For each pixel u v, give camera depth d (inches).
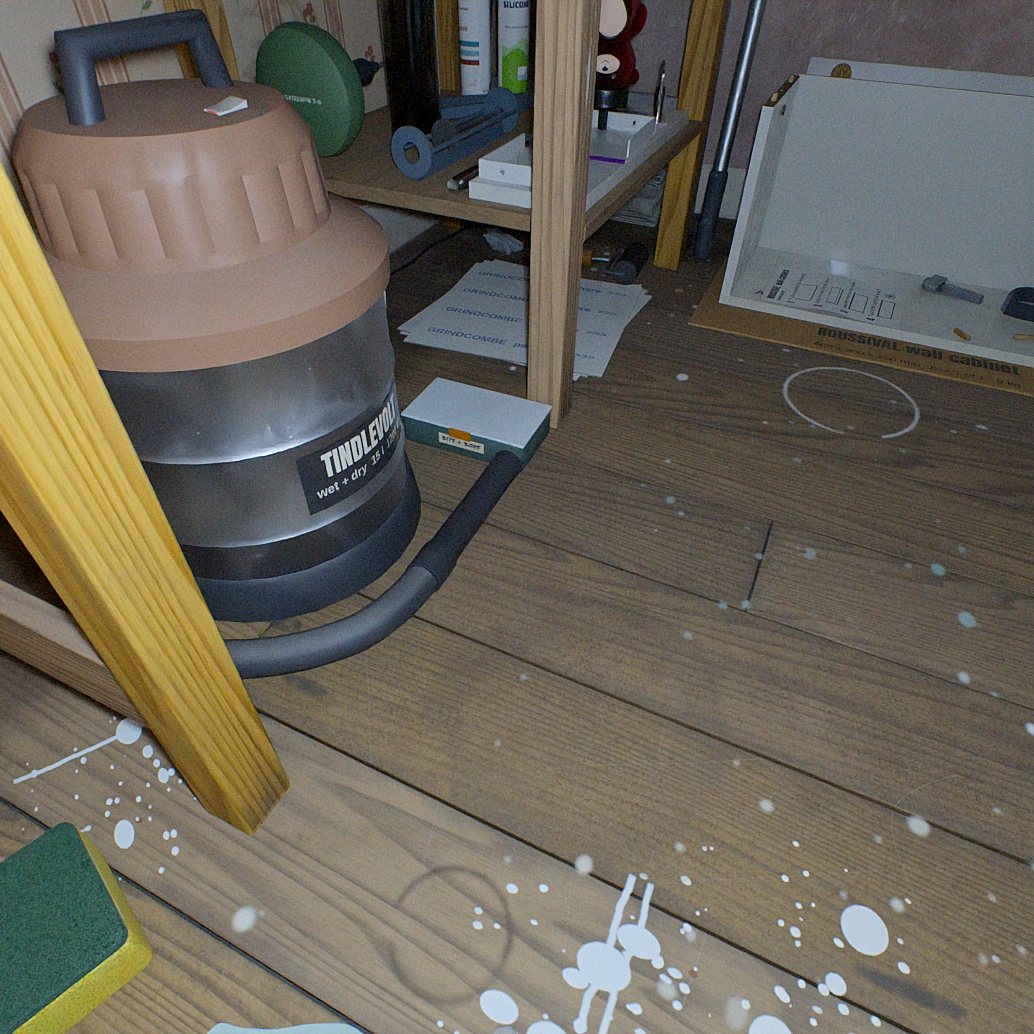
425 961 17.52
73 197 16.97
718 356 40.01
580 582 27.03
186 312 17.68
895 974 17.45
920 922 18.33
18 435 10.14
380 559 26.63
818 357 40.06
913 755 21.82
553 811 20.40
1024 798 20.83
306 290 18.93
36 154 16.97
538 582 27.00
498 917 18.29
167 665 14.43
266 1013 16.70
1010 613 26.14
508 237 50.67
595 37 24.28
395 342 40.82
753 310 44.00
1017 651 24.85
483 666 24.12
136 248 17.58
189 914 18.27
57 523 11.21
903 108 41.71
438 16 45.04
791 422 35.18
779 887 18.93
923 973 17.47
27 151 17.16
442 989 17.09
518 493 30.89
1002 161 41.24
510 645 24.77
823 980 17.34
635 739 22.14
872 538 29.04
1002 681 23.91
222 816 19.64
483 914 18.33
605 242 52.39
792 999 17.02
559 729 22.37
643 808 20.50
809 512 30.20
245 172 17.73
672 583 27.04
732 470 32.29
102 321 17.55
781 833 20.01
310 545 24.16
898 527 29.56
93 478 11.50
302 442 21.36
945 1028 16.64
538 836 19.86
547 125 25.55
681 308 44.47
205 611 14.99
